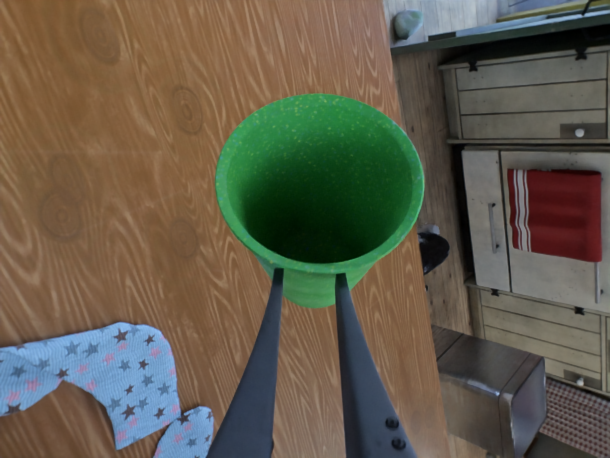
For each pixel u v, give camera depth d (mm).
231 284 565
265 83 565
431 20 2284
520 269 2462
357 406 136
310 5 598
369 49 682
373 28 683
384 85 714
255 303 593
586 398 2554
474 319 2913
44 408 439
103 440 481
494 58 2183
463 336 2229
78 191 437
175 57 485
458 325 2818
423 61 2279
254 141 224
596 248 2099
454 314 2770
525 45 2330
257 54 553
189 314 531
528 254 2397
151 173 482
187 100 499
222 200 200
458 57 2463
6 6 385
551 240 2219
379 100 710
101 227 454
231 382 582
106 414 479
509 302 2648
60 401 448
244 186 230
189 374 540
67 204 432
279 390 639
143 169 476
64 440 455
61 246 432
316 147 247
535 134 2184
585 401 2547
